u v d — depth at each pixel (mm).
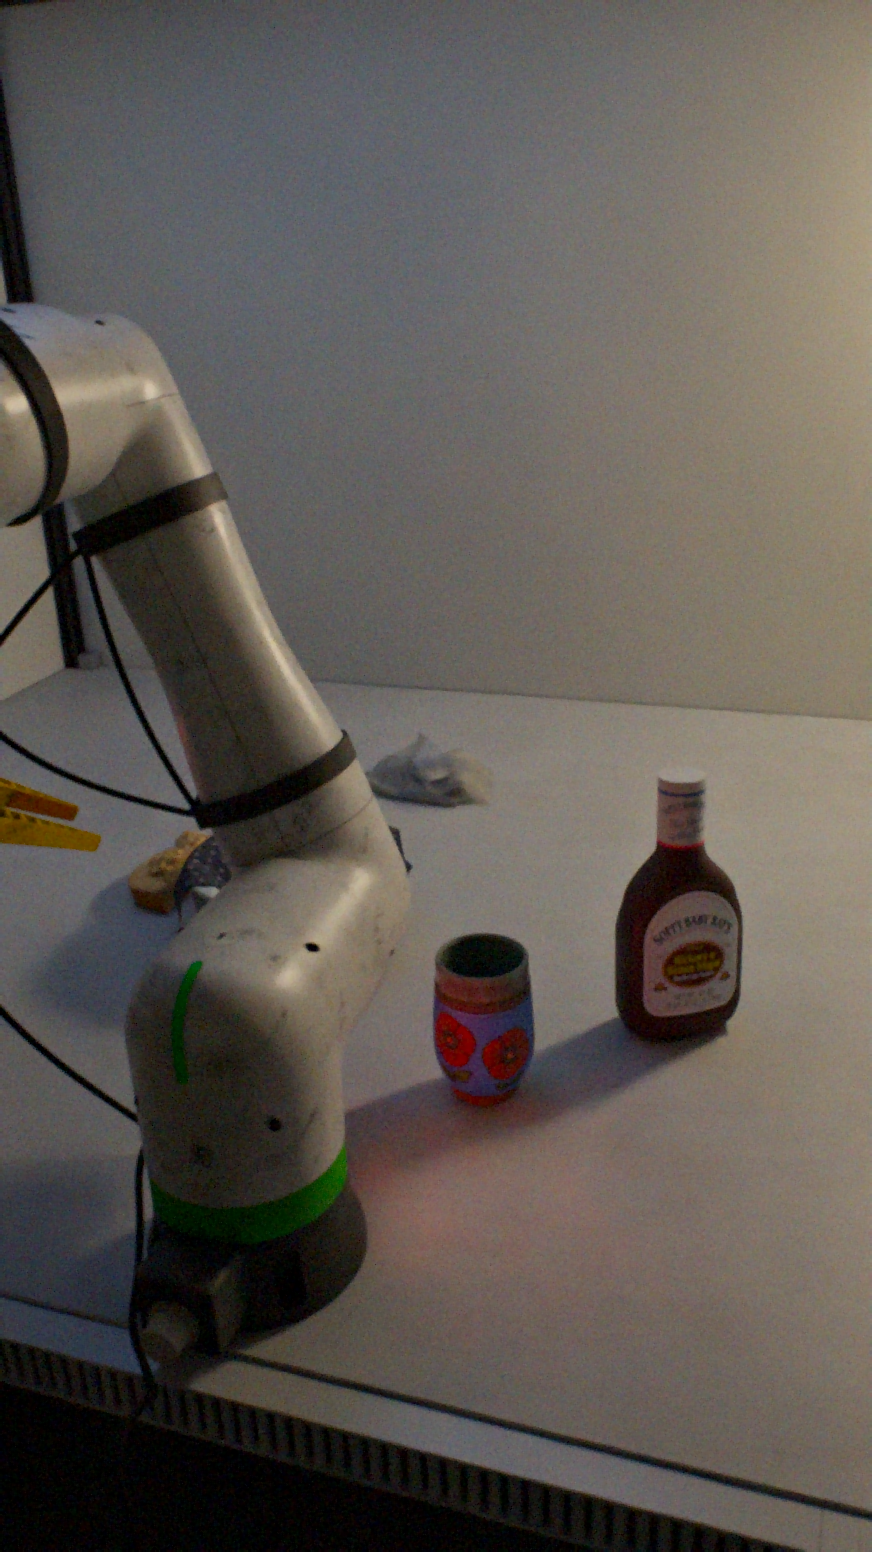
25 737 1883
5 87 1869
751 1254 860
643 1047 1090
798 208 1598
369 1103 1032
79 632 2188
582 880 1386
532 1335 803
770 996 1157
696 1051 1082
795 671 1826
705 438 1742
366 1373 780
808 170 1578
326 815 901
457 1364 784
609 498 1816
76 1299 845
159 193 1856
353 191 1766
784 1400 749
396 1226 899
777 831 1483
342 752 917
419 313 1802
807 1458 712
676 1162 951
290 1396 769
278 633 913
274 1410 760
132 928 1322
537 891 1366
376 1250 877
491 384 1808
